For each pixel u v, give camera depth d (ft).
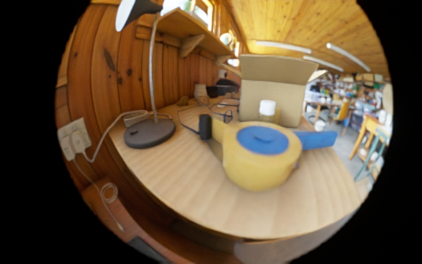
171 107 1.482
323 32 2.715
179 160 0.471
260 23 4.346
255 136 0.400
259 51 10.111
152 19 0.931
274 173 0.254
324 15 1.542
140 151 0.470
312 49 5.446
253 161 0.278
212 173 0.409
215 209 0.234
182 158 0.490
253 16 3.769
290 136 0.401
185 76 1.930
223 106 1.538
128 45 0.733
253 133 0.450
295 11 2.353
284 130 0.462
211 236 1.013
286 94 0.775
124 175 0.718
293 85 0.734
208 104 1.704
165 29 1.059
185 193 0.287
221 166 0.456
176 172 0.388
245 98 0.914
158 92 1.373
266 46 8.072
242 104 0.938
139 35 0.800
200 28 1.213
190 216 0.193
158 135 0.605
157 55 1.216
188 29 1.201
